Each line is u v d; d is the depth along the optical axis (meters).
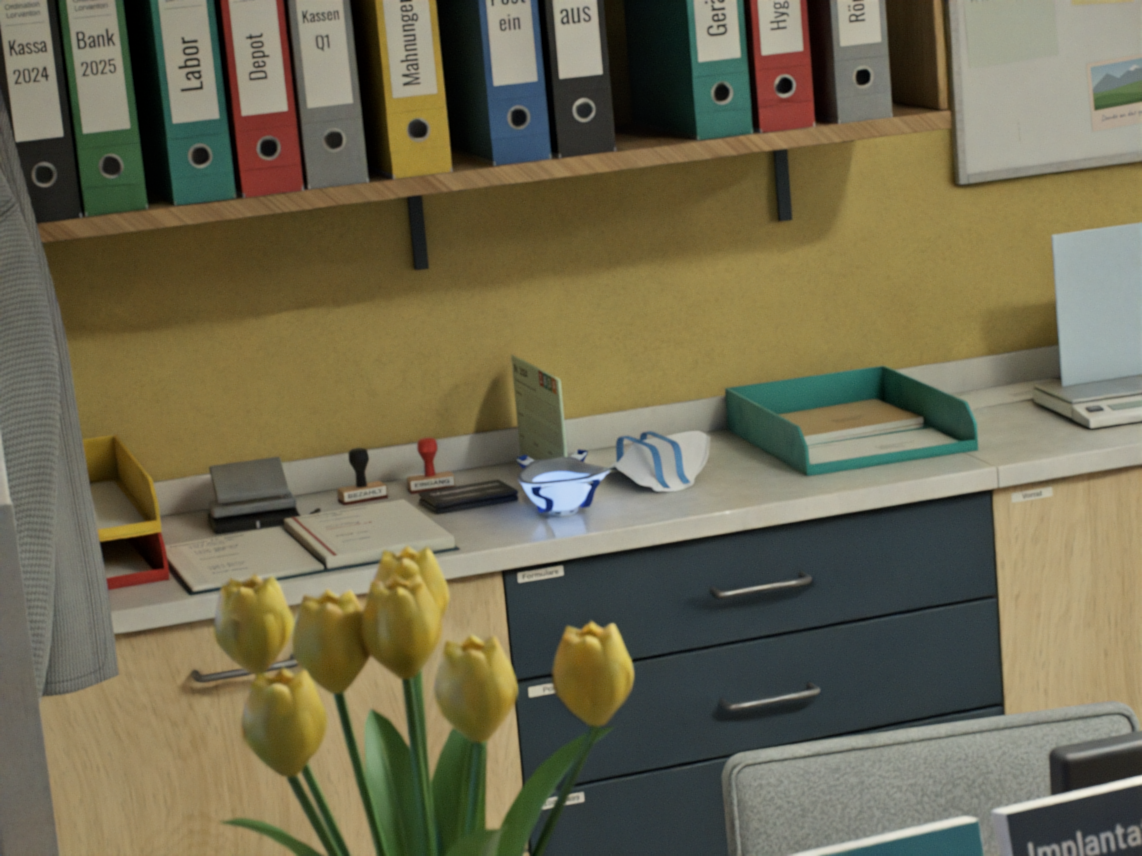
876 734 2.774
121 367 3.899
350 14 3.599
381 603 1.267
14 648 2.093
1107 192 4.309
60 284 3.853
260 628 1.325
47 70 3.498
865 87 3.827
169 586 3.561
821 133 3.817
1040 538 3.863
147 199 3.672
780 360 4.196
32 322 3.002
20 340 2.995
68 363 3.102
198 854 3.579
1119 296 4.108
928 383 4.261
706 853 3.796
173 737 3.541
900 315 4.242
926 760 2.765
